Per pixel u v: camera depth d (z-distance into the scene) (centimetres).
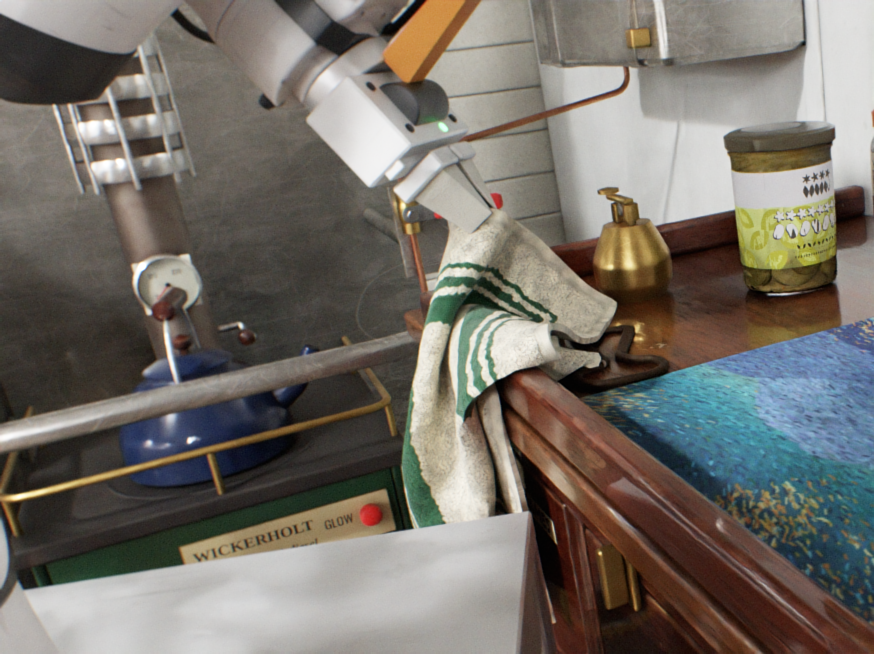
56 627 46.6
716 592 38.3
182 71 154.9
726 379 61.8
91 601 48.6
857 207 102.5
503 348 57.9
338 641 43.2
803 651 32.8
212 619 45.9
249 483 102.6
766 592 34.4
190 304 114.4
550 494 62.8
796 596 33.4
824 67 104.5
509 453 61.5
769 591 34.2
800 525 43.9
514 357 57.5
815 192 75.5
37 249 152.0
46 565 95.6
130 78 106.2
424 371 64.4
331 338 175.4
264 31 58.3
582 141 171.2
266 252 167.0
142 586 49.5
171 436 101.8
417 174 61.5
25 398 156.2
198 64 155.6
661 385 62.1
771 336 69.3
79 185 110.5
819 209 76.1
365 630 43.8
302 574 49.0
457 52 174.1
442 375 67.8
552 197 188.7
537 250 71.0
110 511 99.5
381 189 173.0
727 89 123.3
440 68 173.5
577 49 116.5
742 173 75.6
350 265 173.8
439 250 122.3
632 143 152.8
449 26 60.6
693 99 131.8
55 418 84.7
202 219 161.3
